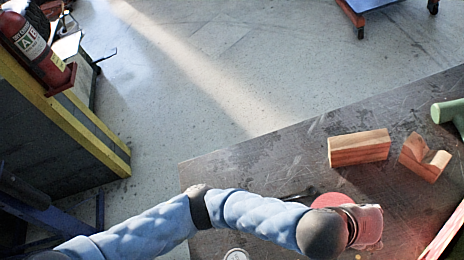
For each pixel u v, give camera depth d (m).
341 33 2.218
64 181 1.912
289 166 0.815
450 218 0.578
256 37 2.434
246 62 2.308
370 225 0.500
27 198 1.235
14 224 2.056
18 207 1.262
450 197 0.654
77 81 2.323
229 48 2.446
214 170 0.869
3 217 1.995
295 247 0.431
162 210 0.570
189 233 0.590
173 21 2.876
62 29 2.211
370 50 2.060
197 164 0.895
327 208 0.432
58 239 1.744
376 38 2.105
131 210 1.871
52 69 1.323
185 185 0.867
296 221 0.433
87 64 2.564
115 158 1.883
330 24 2.300
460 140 0.718
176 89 2.350
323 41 2.221
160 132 2.156
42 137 1.572
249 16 2.607
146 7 3.172
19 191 1.194
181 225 0.569
